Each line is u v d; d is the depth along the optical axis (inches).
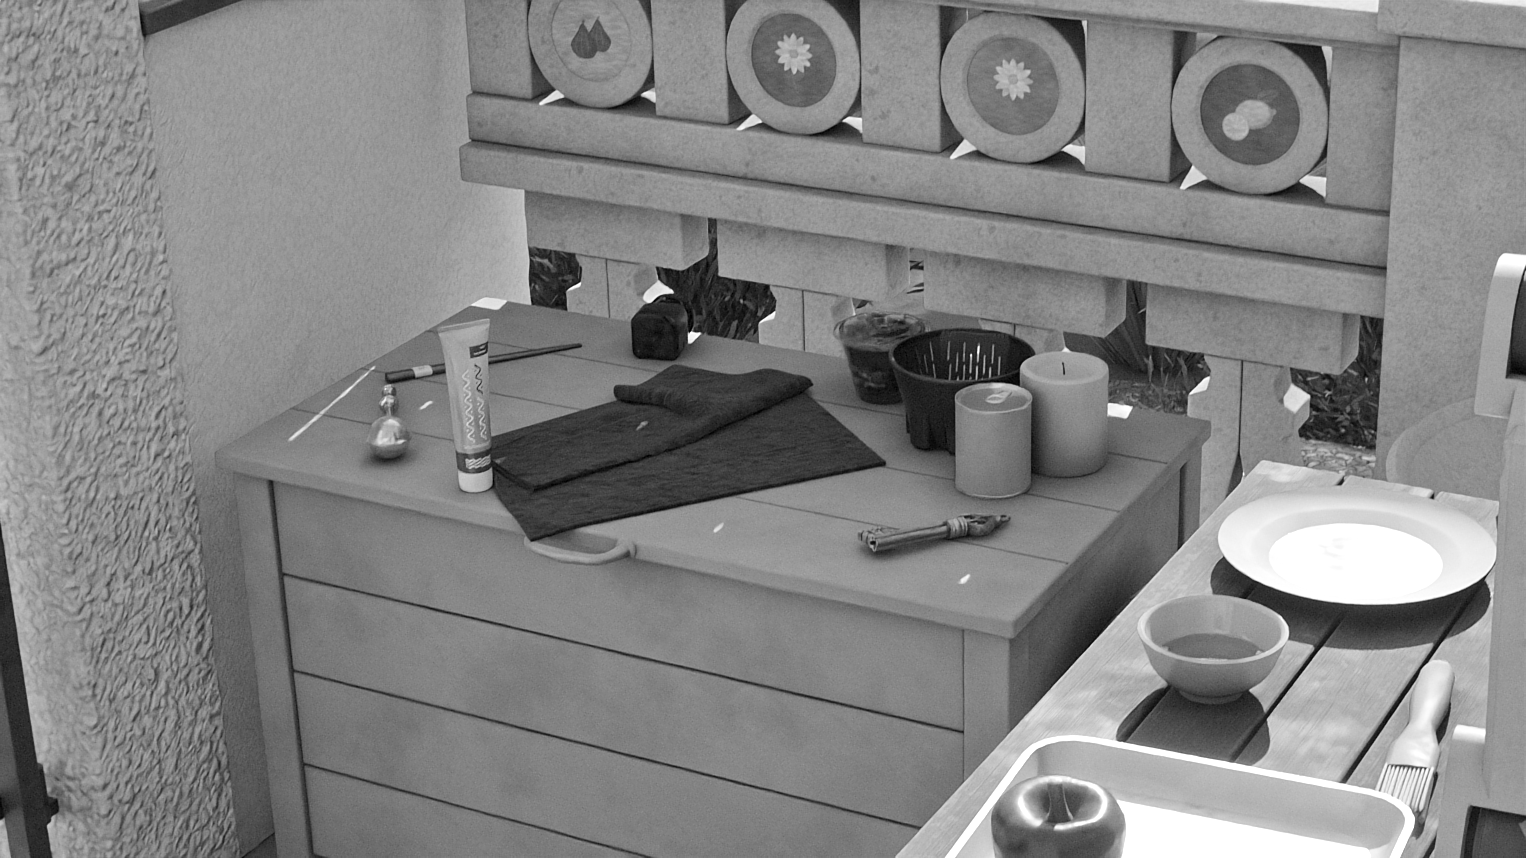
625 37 123.31
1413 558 82.28
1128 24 110.83
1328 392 170.95
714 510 106.72
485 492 108.89
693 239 126.75
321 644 115.59
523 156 126.46
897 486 108.26
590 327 125.08
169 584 115.95
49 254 106.25
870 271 121.65
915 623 100.62
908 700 102.03
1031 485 107.97
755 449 111.55
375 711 115.49
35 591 111.67
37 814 113.41
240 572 120.88
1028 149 115.50
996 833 64.10
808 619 102.89
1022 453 106.58
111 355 110.37
